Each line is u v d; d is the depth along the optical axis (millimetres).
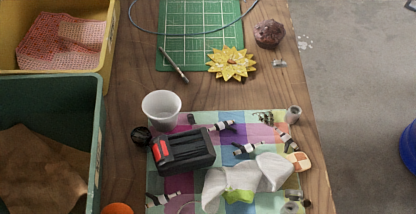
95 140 748
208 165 854
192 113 945
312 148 903
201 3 1149
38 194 807
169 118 844
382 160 1821
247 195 807
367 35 2253
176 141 816
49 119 923
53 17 1099
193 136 824
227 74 996
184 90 983
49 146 882
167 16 1116
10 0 989
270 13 1138
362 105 1987
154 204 808
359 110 1970
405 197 1724
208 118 939
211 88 988
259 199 833
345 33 2257
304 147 904
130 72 1010
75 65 986
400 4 2406
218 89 987
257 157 872
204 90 984
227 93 981
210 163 843
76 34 1062
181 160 799
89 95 889
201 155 806
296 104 968
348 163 1810
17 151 857
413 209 1695
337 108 1974
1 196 804
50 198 803
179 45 1058
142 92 977
